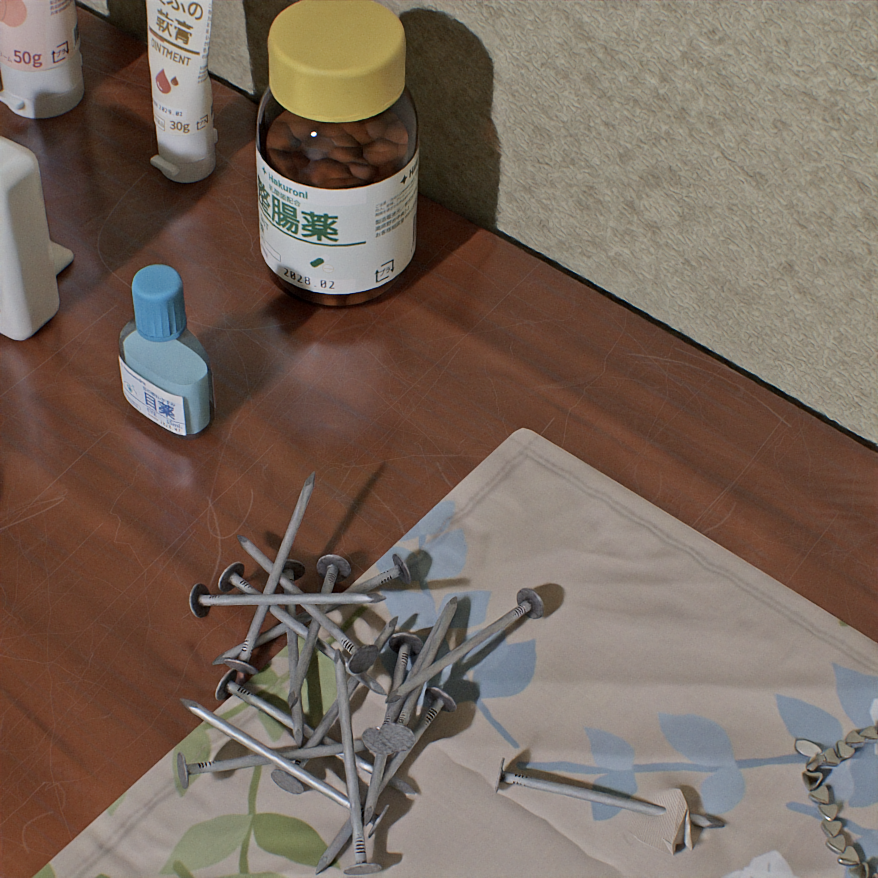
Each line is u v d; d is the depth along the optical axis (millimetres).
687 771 535
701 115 589
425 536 588
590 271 673
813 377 630
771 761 539
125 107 721
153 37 656
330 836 519
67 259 660
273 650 560
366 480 603
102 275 660
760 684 556
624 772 535
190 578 576
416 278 664
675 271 643
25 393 623
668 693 553
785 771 537
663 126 604
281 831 520
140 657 557
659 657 561
